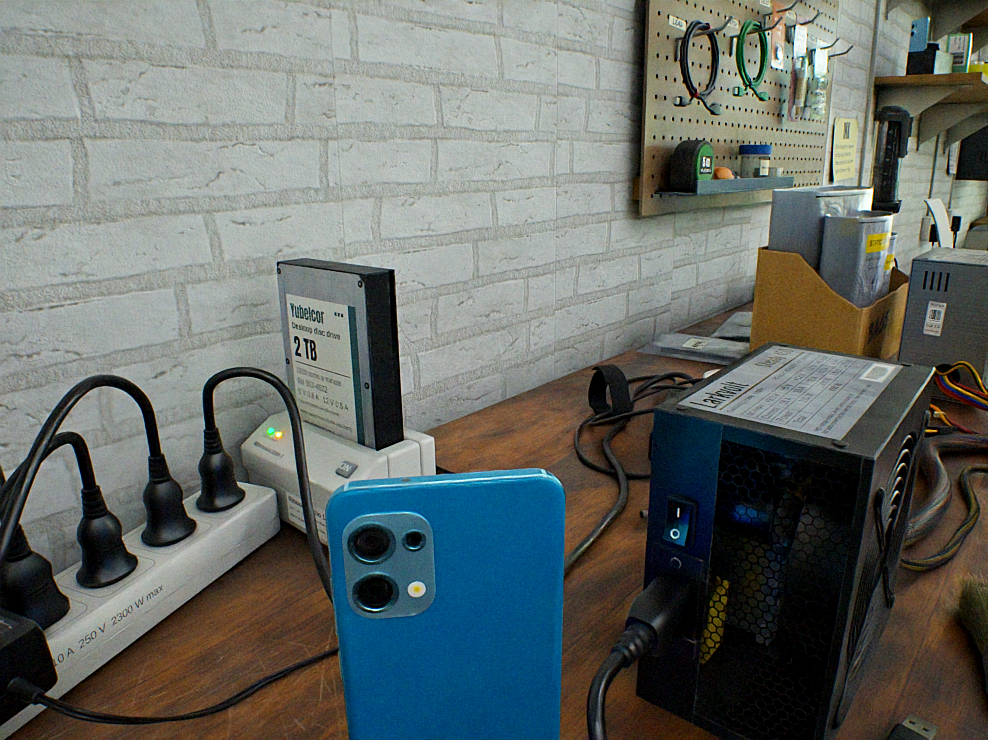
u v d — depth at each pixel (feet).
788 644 0.945
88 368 1.443
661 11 2.778
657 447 0.955
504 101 2.274
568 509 1.684
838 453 0.796
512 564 0.695
